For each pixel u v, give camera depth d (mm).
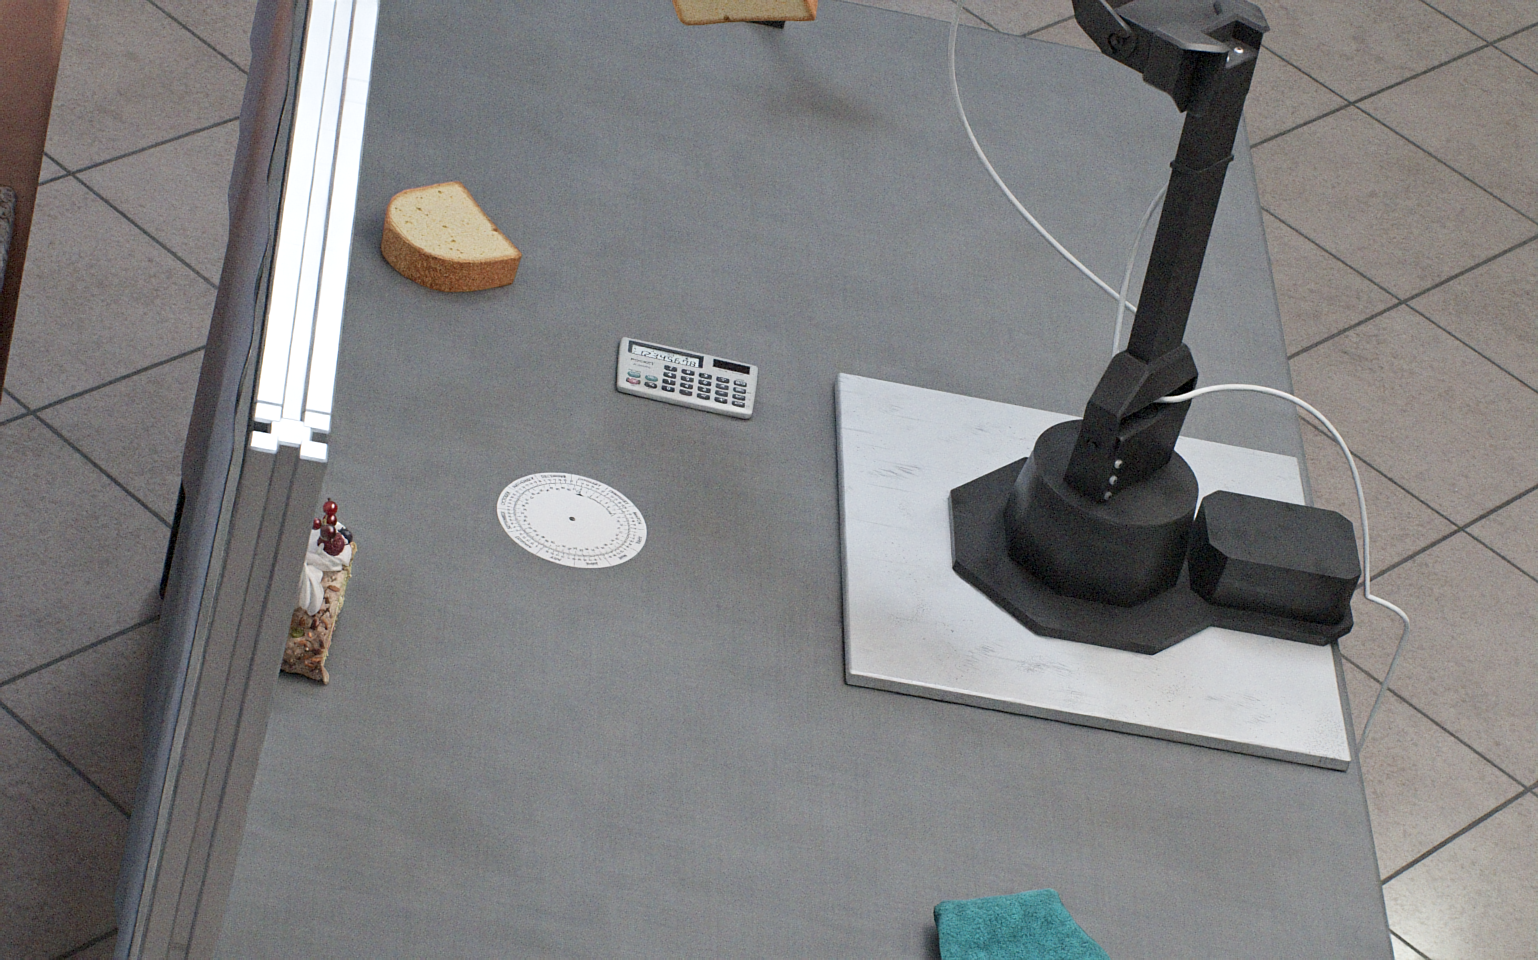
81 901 3872
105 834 3946
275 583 2318
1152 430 3213
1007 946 2913
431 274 3389
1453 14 5756
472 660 3057
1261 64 5534
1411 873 4337
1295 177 5336
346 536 2999
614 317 3423
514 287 3424
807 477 3318
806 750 3065
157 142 4825
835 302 3512
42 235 4639
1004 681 3157
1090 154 3782
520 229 3489
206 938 2466
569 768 2991
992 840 3036
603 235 3509
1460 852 4381
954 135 3754
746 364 3402
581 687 3062
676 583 3179
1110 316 3589
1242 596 3268
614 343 3396
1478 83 5627
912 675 3138
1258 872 3076
